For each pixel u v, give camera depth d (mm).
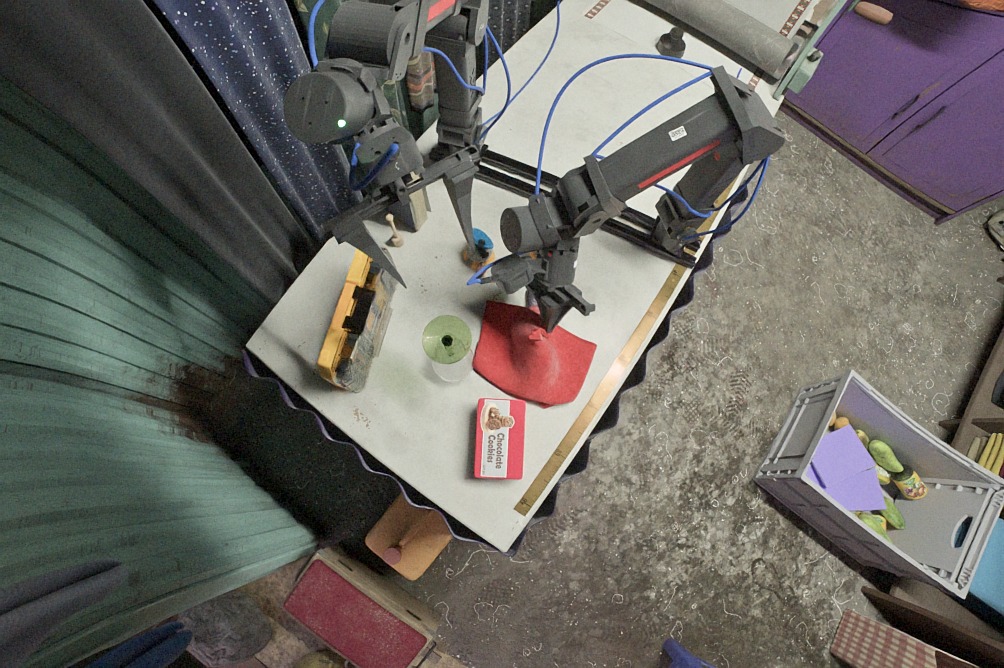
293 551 1341
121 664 279
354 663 1260
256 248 1080
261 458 1650
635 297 956
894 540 1484
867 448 1580
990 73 1450
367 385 912
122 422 1080
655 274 968
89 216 853
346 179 1217
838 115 1818
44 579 279
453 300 952
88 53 511
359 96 413
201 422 1592
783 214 1899
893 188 1932
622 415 1697
